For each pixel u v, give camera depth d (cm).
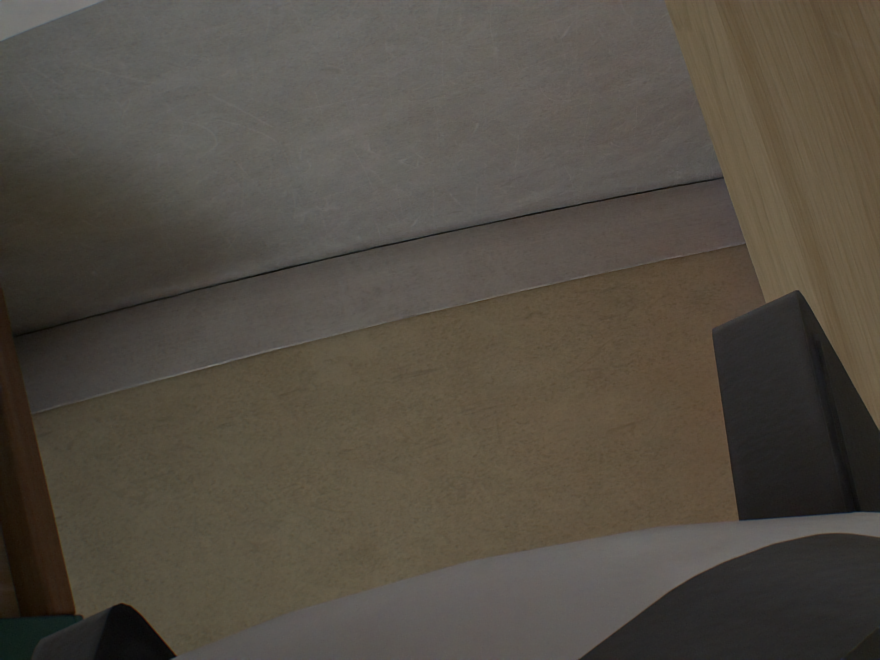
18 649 175.6
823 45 159.6
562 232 248.9
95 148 177.7
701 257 256.3
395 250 240.8
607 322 247.4
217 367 231.3
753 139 159.3
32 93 161.0
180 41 160.4
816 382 7.3
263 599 223.7
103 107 168.8
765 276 156.8
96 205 192.8
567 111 211.8
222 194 201.9
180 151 185.5
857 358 153.9
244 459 228.4
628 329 248.1
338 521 228.5
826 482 6.7
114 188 189.7
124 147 179.8
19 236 194.4
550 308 245.3
